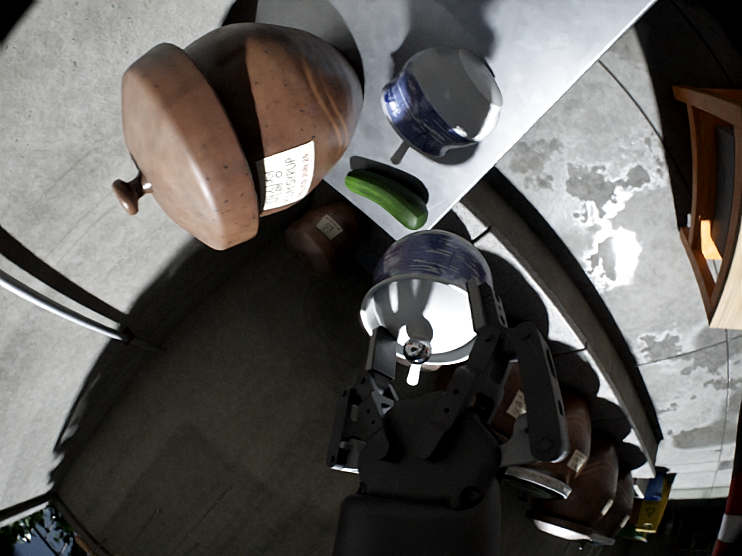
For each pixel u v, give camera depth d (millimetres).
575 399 805
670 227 423
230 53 128
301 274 1171
